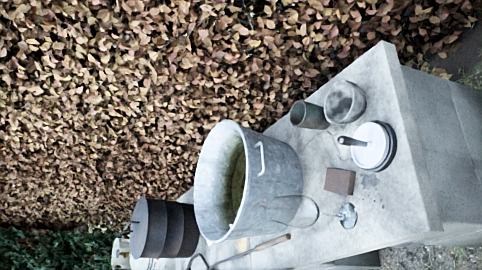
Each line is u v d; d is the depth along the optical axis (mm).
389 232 973
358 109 1060
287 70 1536
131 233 1978
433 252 1440
